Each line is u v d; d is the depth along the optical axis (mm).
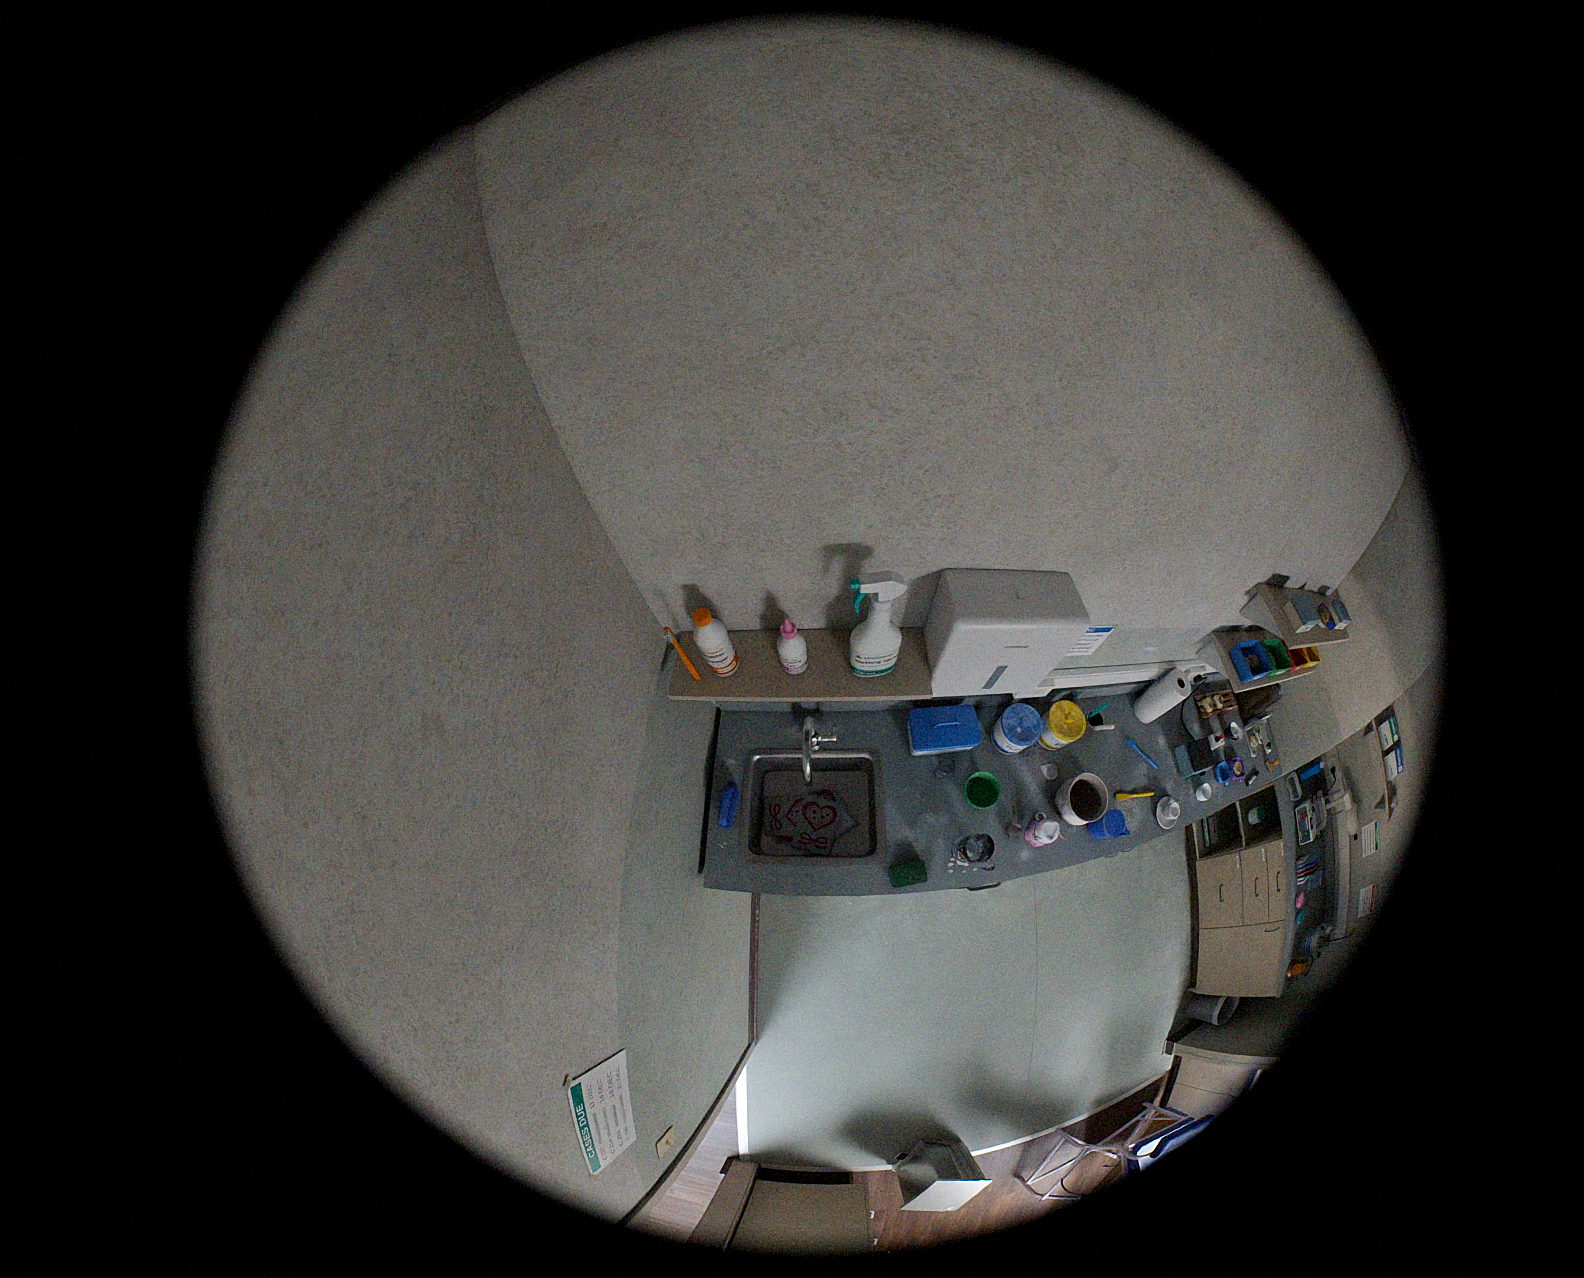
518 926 281
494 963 214
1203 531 508
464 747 282
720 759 1107
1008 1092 734
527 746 388
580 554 520
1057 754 1042
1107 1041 774
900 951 1371
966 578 650
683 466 494
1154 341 261
